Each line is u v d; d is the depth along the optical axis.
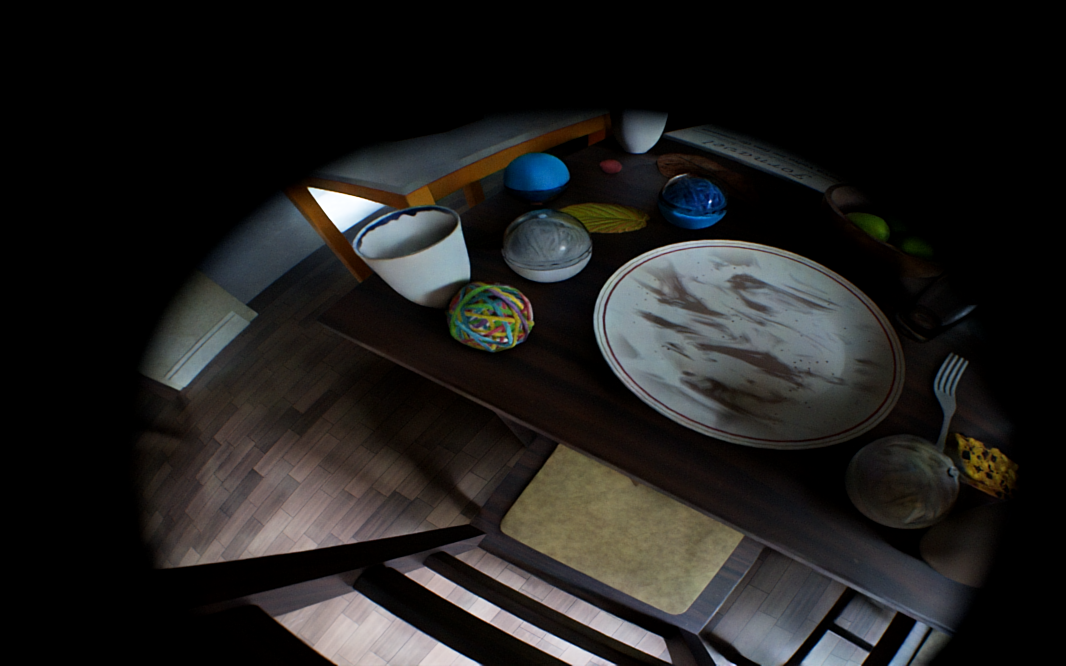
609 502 0.551
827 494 0.246
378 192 0.411
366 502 1.020
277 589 0.175
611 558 0.524
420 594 0.272
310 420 1.115
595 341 0.293
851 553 0.231
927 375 0.276
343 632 0.898
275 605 0.180
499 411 0.285
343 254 0.760
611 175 0.379
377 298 0.320
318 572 0.215
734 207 0.352
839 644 0.841
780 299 0.297
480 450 1.060
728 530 0.530
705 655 0.403
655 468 0.257
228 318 1.186
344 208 1.525
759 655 0.847
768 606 0.890
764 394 0.267
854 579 0.225
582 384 0.280
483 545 0.539
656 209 0.351
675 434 0.265
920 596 0.217
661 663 0.341
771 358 0.277
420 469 1.047
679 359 0.278
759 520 0.242
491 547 0.538
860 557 0.230
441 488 1.026
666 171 0.380
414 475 1.042
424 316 0.309
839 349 0.279
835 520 0.240
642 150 0.393
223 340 1.225
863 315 0.279
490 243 0.336
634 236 0.335
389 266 0.225
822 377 0.270
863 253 0.282
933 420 0.261
